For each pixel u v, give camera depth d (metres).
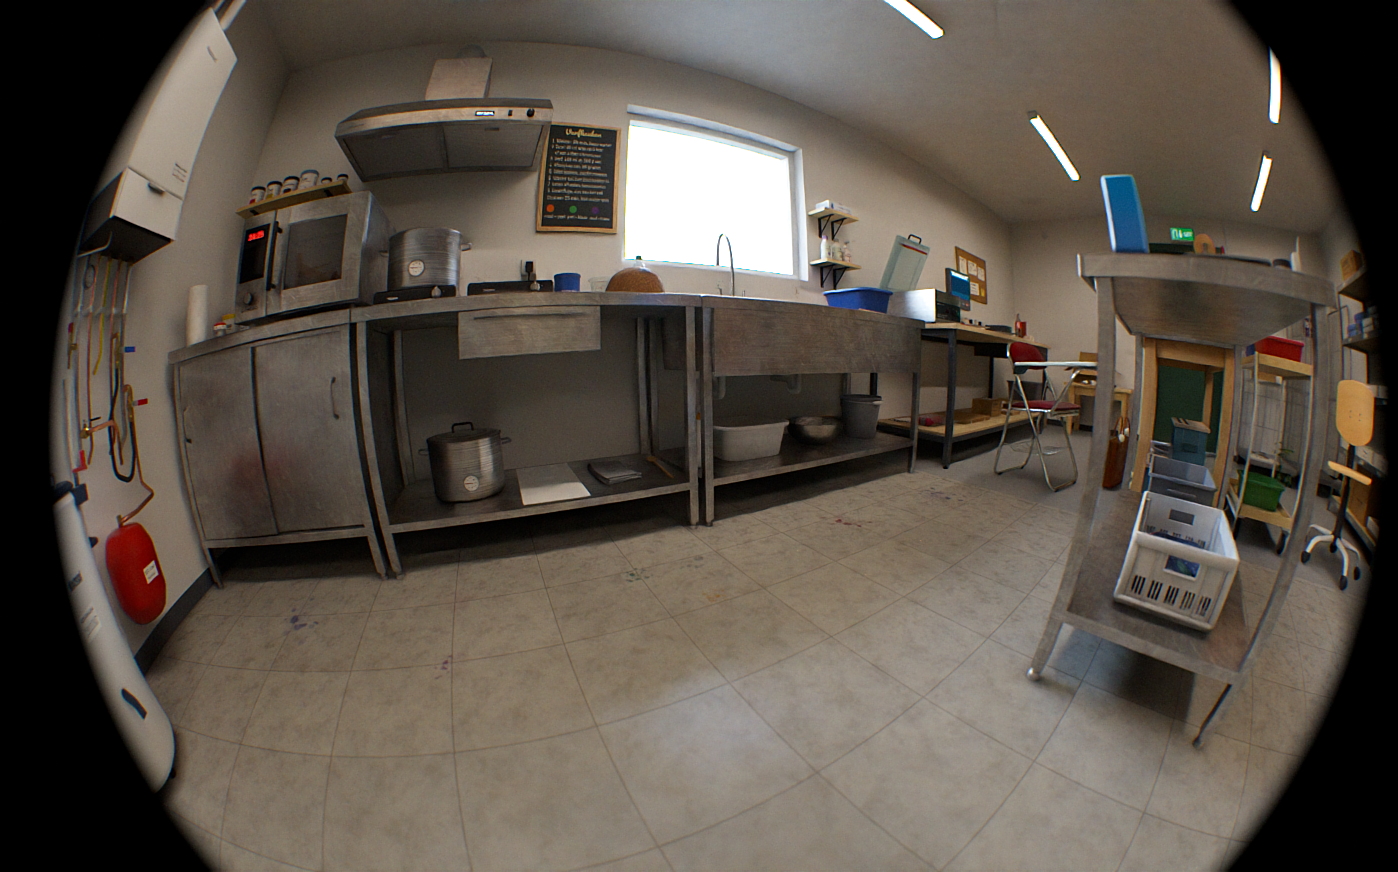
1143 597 0.506
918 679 0.756
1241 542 0.744
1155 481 0.831
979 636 0.859
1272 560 0.493
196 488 0.598
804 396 2.638
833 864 0.361
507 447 1.808
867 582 1.204
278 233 0.722
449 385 1.628
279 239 0.731
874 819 0.433
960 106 1.935
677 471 1.769
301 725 0.399
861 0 1.161
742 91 2.065
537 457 1.889
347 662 0.654
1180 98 0.647
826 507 1.868
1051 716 0.531
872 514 1.756
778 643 0.945
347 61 0.879
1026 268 3.952
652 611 1.091
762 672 0.842
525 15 1.169
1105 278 0.496
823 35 1.505
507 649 0.868
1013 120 1.883
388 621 0.868
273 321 0.860
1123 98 1.040
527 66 1.444
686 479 1.640
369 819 0.290
